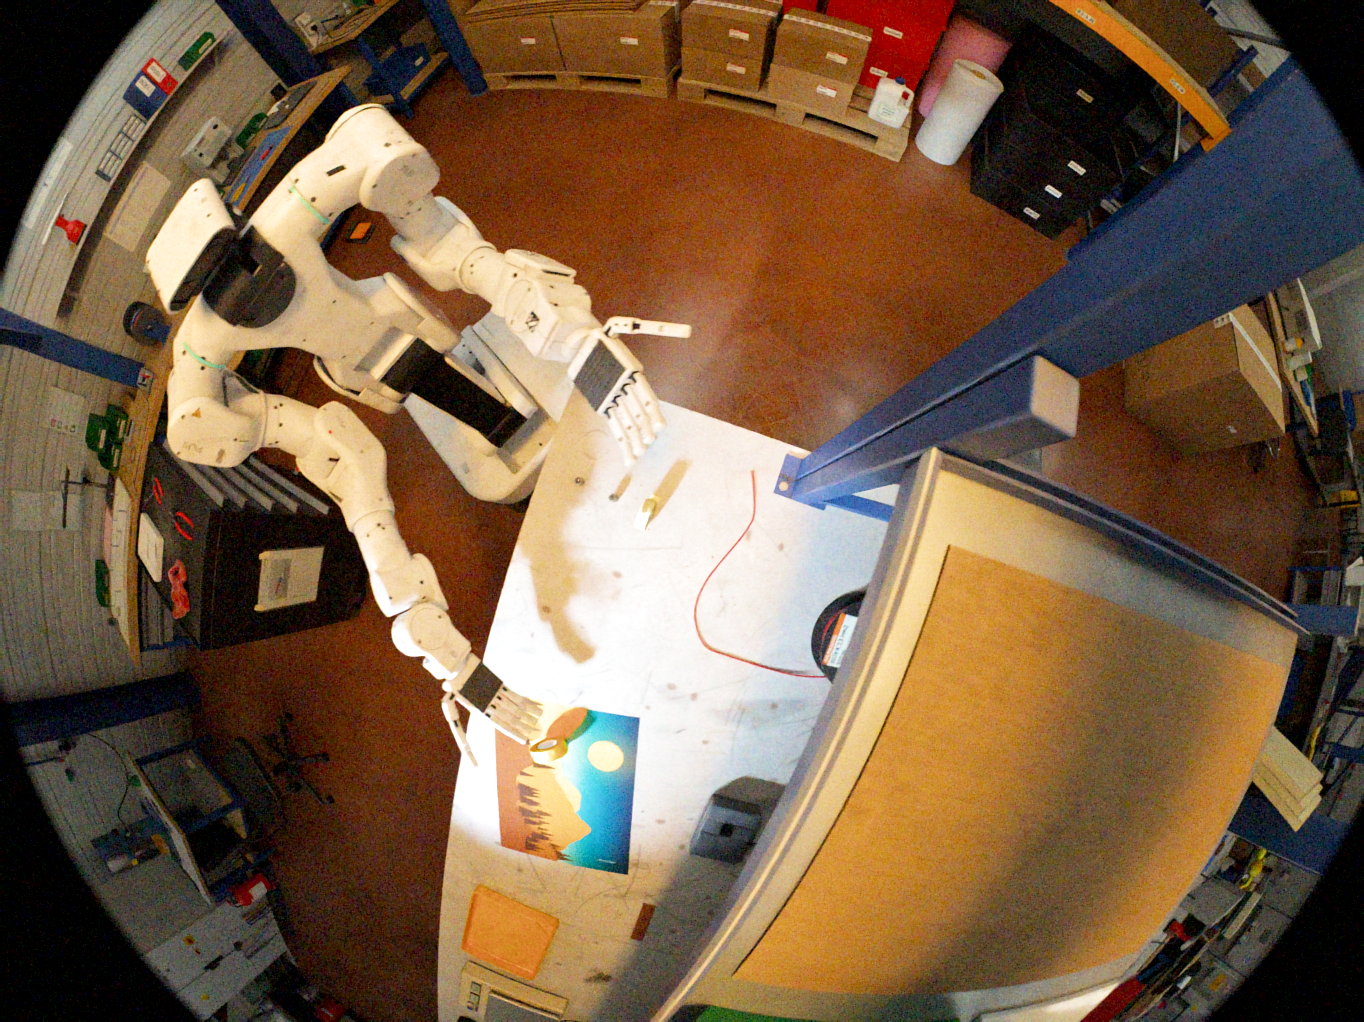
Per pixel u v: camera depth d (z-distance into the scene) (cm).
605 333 53.7
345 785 155.4
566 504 82.2
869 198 178.8
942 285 174.8
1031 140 127.4
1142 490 166.5
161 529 73.7
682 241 176.5
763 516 81.9
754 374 171.2
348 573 143.0
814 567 81.1
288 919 136.5
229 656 160.4
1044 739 25.3
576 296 57.2
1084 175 126.2
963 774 26.1
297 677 160.4
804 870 27.2
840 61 134.7
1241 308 91.4
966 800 25.7
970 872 24.4
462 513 167.3
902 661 28.8
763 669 79.5
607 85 184.6
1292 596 143.0
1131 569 26.4
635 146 181.9
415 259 61.2
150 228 73.5
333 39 99.3
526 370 133.0
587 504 82.2
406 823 154.2
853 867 26.2
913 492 29.3
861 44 124.9
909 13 113.2
